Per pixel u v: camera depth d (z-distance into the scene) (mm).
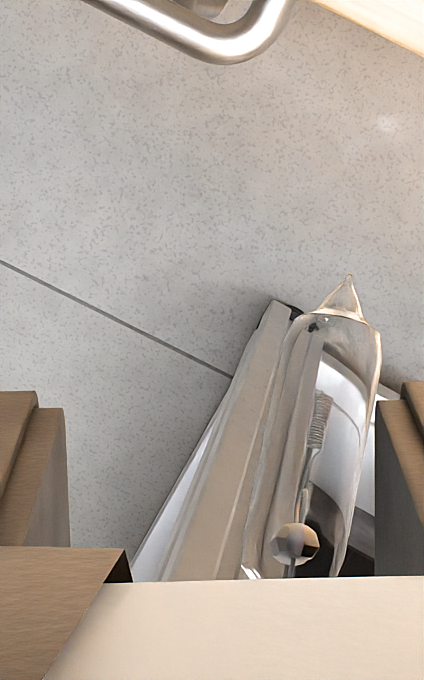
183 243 1288
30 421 129
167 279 1293
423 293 1281
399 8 368
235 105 1269
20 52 1274
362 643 54
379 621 56
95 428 1316
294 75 1262
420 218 1272
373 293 1284
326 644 54
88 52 1270
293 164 1273
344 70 1259
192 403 1307
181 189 1282
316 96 1264
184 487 1175
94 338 1304
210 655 54
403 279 1281
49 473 122
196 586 60
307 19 1255
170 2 446
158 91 1271
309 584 60
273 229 1281
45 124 1281
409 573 113
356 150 1268
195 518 687
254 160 1274
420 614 57
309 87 1263
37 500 113
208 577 630
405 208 1272
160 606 58
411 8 368
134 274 1294
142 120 1275
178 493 1176
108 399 1311
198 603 58
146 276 1294
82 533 1330
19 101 1280
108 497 1324
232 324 1295
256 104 1268
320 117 1266
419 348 1288
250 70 1264
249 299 1291
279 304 1260
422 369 1290
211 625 56
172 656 54
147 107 1274
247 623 56
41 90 1277
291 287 1287
